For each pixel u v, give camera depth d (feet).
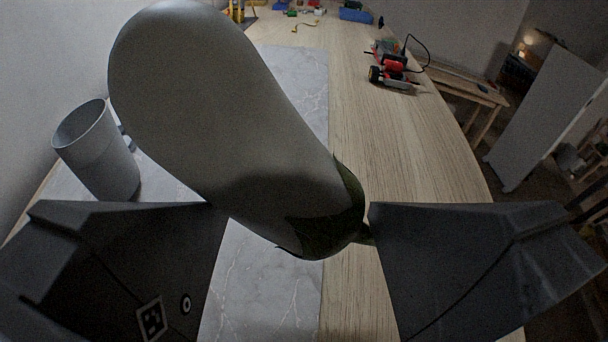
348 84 1.188
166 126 0.228
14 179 0.455
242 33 0.285
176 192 0.671
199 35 0.223
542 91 2.598
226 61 0.241
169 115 0.223
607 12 3.331
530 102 2.959
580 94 1.801
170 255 0.183
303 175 0.280
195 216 0.253
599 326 1.403
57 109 0.683
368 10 3.008
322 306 0.493
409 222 0.233
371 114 1.022
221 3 2.476
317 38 1.677
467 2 2.977
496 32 3.220
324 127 0.925
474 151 4.774
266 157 0.261
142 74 0.202
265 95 0.272
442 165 0.845
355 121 0.975
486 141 5.146
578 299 1.894
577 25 5.007
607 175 1.395
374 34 1.972
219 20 0.248
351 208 0.300
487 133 5.433
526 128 3.188
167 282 0.168
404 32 3.888
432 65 3.746
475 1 2.893
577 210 3.537
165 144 0.240
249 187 0.263
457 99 4.825
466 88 3.523
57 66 0.617
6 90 0.377
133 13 1.076
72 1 0.560
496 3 2.733
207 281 0.265
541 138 2.822
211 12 0.246
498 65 3.796
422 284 0.184
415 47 4.088
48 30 0.495
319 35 1.738
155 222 0.166
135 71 0.200
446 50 3.954
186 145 0.239
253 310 0.469
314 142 0.314
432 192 0.749
